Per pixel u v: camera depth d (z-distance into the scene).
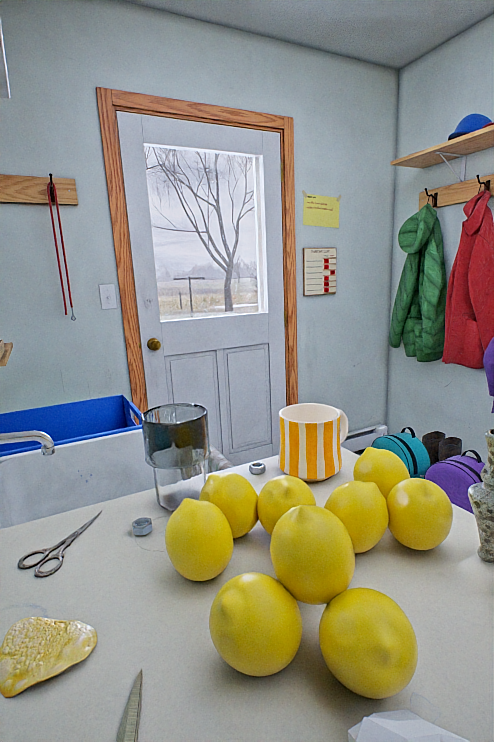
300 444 0.534
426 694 0.270
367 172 2.490
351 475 0.568
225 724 0.257
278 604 0.274
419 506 0.379
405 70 2.418
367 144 2.451
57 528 0.474
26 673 0.291
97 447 1.071
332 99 2.288
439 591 0.355
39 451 1.012
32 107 1.672
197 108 1.953
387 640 0.242
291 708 0.265
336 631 0.258
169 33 1.851
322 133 2.300
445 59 2.192
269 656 0.262
